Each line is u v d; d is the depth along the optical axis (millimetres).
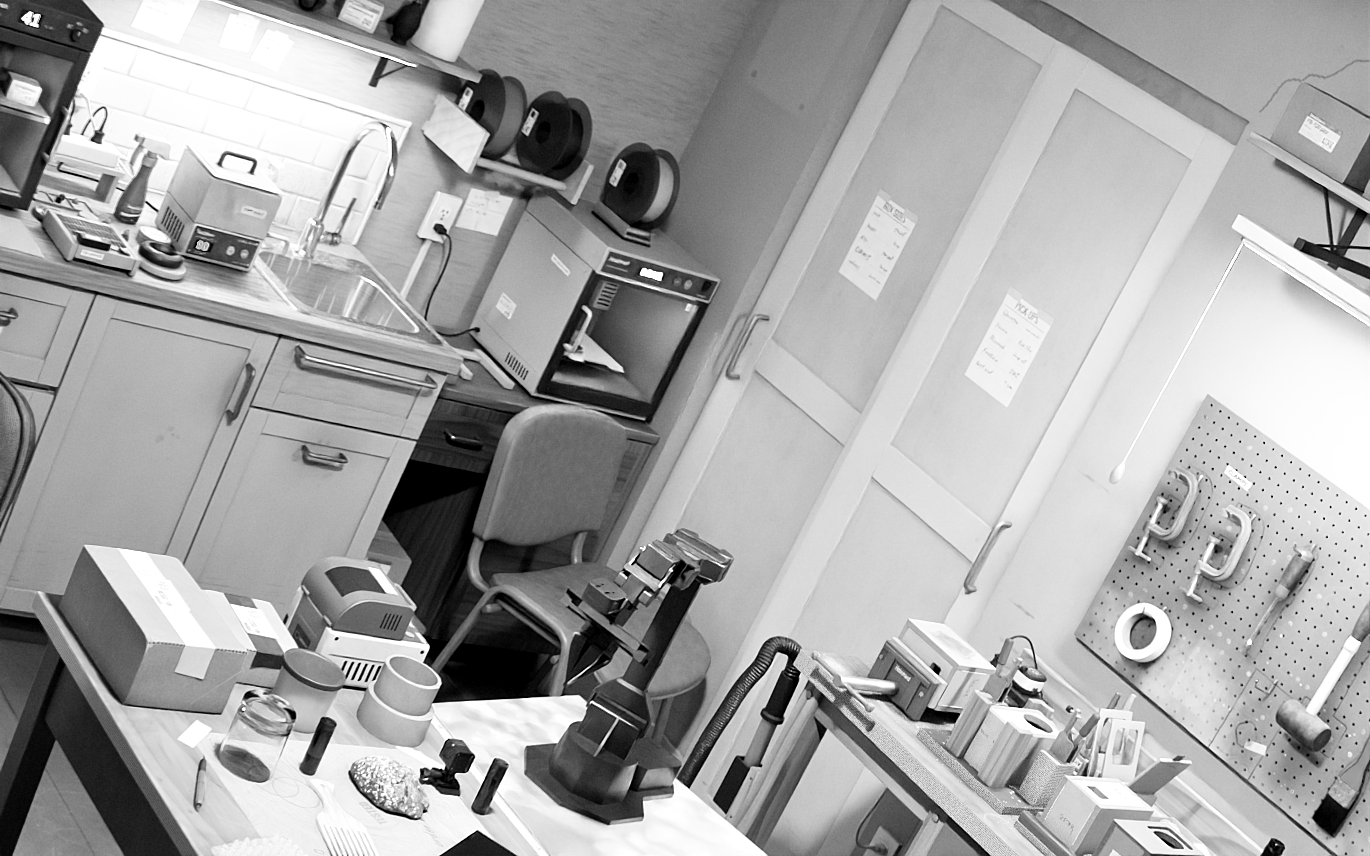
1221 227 4768
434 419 5271
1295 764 4395
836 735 4396
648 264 5489
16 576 4567
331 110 5185
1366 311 4060
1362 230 4545
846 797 5189
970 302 5212
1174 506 4689
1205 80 4861
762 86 5749
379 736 3274
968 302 5215
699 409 5760
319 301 5146
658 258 5537
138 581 3086
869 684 4321
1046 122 5151
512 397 5432
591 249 5430
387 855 2984
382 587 3381
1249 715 4483
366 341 4835
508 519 5177
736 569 5595
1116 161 5012
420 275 5566
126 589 3045
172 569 3175
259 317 4637
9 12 4183
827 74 5605
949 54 5441
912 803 4245
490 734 3699
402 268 5523
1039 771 4207
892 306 5414
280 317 4670
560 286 5482
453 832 3135
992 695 4335
